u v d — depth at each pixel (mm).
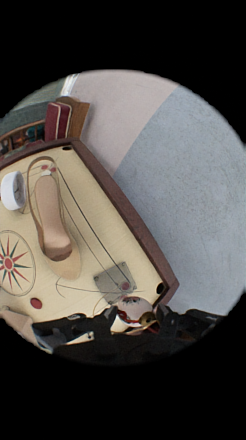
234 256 128
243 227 97
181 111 102
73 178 282
